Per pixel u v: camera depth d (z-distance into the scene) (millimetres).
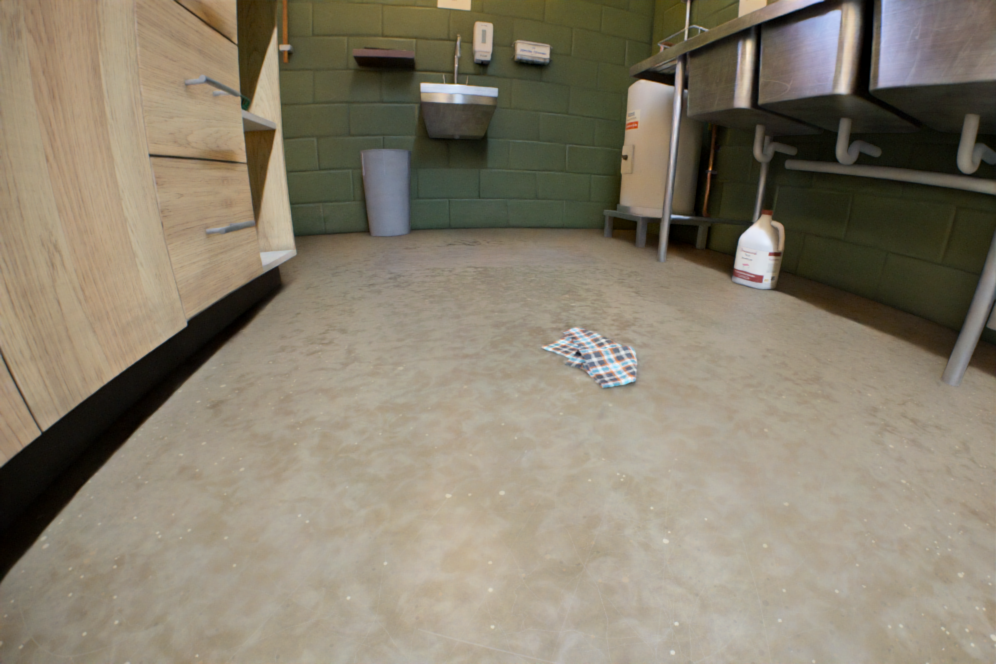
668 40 2250
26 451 247
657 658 228
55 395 246
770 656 225
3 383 193
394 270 1273
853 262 1386
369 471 382
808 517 351
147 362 466
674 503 371
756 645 234
